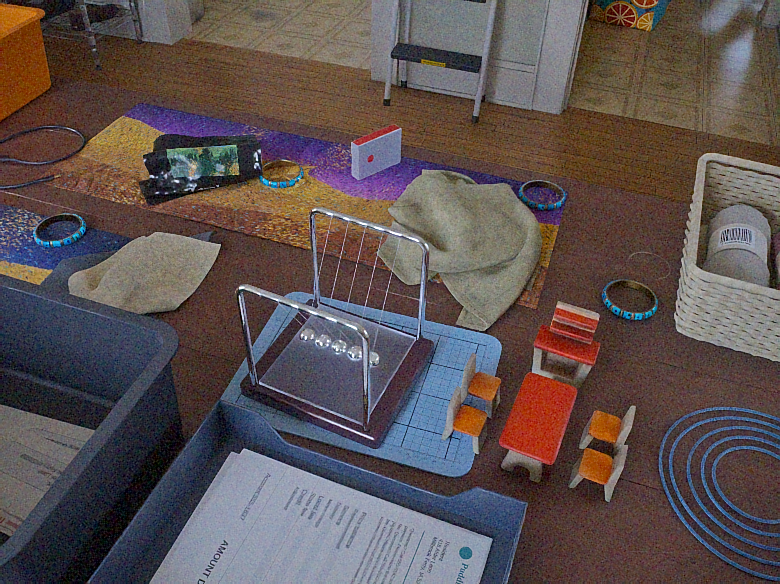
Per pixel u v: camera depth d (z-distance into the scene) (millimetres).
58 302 703
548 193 1128
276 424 775
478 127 2817
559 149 2703
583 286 963
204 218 1057
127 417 626
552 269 989
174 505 687
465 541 670
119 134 1243
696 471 743
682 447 766
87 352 741
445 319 909
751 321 832
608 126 2851
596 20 3720
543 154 2672
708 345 883
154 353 699
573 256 1012
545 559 666
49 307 713
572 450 761
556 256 1011
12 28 1228
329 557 655
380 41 2981
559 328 797
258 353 853
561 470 741
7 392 796
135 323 682
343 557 655
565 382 820
